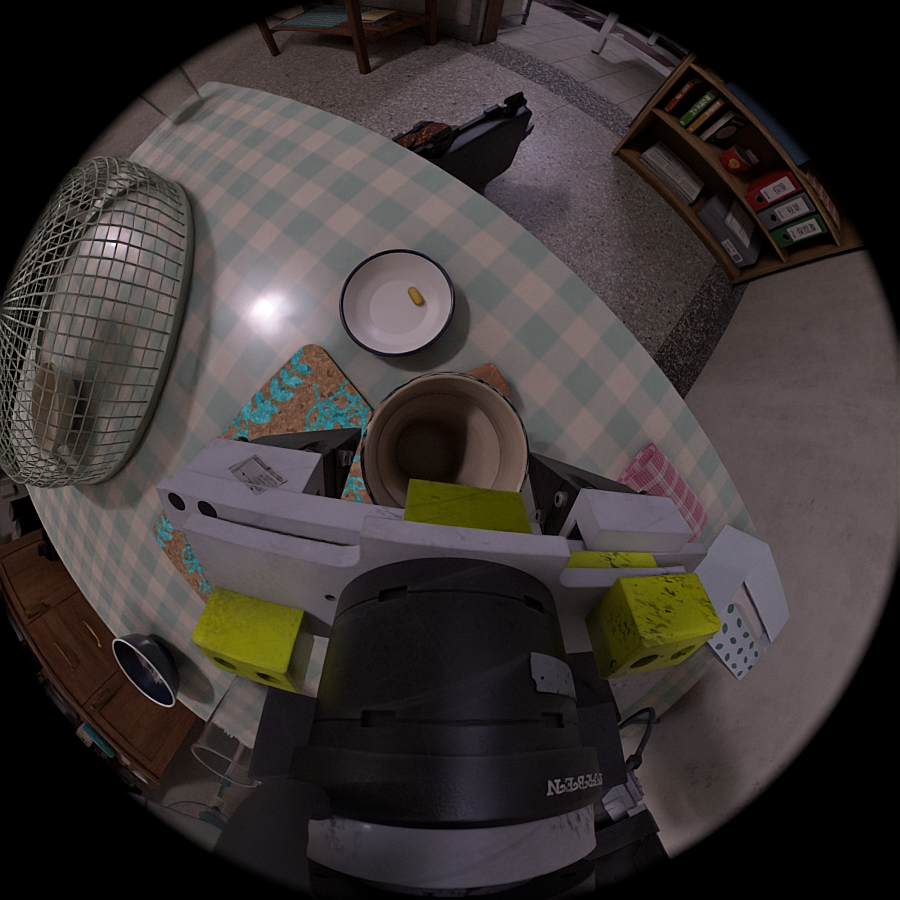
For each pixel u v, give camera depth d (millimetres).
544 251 246
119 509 260
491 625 54
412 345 237
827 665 144
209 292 239
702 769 200
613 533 93
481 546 66
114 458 235
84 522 260
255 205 229
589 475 137
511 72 812
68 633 554
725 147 550
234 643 66
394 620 55
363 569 69
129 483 257
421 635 51
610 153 892
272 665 64
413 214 239
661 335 998
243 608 75
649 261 961
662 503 108
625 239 949
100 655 641
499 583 62
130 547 267
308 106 211
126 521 263
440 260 245
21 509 695
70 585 712
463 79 820
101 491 257
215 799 561
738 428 626
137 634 254
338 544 80
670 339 1001
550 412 264
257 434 253
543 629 58
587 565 90
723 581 243
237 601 76
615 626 67
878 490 183
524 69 807
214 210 226
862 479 228
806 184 293
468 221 241
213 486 79
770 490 444
